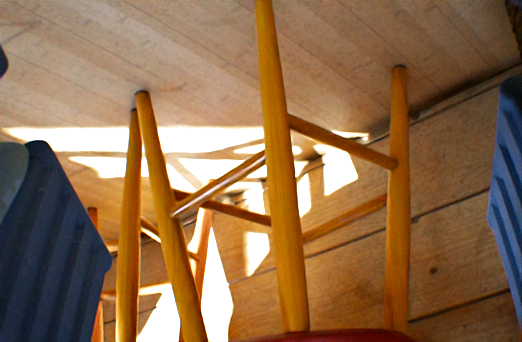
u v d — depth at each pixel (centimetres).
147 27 83.2
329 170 115.9
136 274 91.5
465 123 99.8
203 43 87.4
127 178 95.9
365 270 103.6
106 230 142.5
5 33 80.6
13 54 84.8
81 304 6.6
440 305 92.2
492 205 6.6
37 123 101.2
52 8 77.7
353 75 96.8
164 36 85.2
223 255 126.7
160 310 133.9
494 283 87.4
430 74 97.8
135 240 92.9
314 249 112.2
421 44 90.9
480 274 89.5
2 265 5.2
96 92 95.2
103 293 117.5
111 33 83.5
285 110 73.0
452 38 89.9
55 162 6.3
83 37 83.6
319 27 86.2
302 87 98.7
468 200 95.0
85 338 6.5
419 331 93.1
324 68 94.7
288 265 66.7
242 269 122.1
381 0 81.9
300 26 85.7
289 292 65.8
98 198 127.6
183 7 80.4
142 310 138.1
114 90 95.2
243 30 85.6
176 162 116.7
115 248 93.9
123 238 92.6
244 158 117.4
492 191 6.5
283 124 71.9
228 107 102.1
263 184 125.8
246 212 96.9
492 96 97.8
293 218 68.4
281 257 67.2
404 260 79.9
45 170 6.2
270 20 76.5
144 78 93.3
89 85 93.4
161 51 88.1
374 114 107.3
